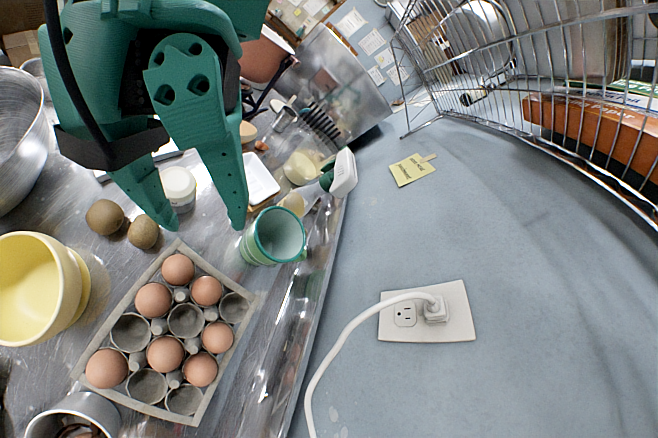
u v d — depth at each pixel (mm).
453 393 62
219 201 241
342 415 98
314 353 190
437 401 65
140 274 113
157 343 81
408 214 260
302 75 537
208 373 98
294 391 124
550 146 80
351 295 231
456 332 96
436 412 58
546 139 90
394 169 393
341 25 861
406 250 215
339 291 255
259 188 294
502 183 140
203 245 197
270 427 90
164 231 155
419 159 342
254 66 232
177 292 121
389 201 327
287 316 234
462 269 135
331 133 741
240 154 57
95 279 64
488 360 61
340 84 543
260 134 381
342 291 250
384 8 637
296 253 218
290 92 610
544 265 62
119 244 100
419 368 98
